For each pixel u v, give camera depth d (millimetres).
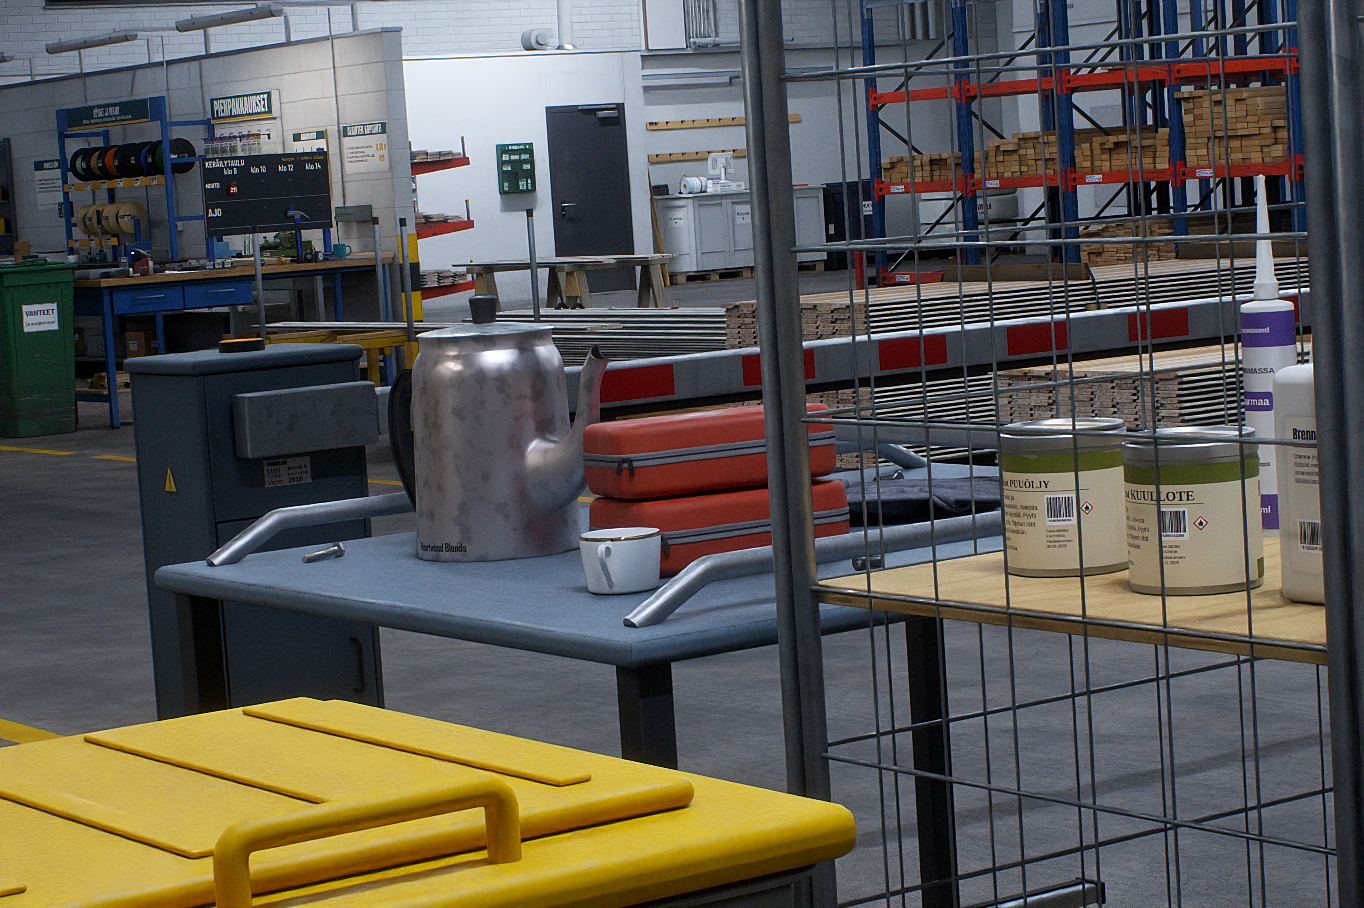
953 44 29916
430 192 34065
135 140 24728
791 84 39049
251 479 5945
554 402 3638
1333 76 2187
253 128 22957
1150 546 2570
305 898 1404
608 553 3235
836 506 3431
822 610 3059
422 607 3258
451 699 8100
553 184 34953
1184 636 2406
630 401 6340
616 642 2950
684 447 3367
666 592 3023
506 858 1449
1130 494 2588
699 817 1523
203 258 23556
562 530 3638
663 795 1538
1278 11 36178
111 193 25135
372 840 1450
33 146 26364
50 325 18616
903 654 8343
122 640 9611
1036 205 38482
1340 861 2262
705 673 8246
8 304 18452
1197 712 7221
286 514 3790
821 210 37392
